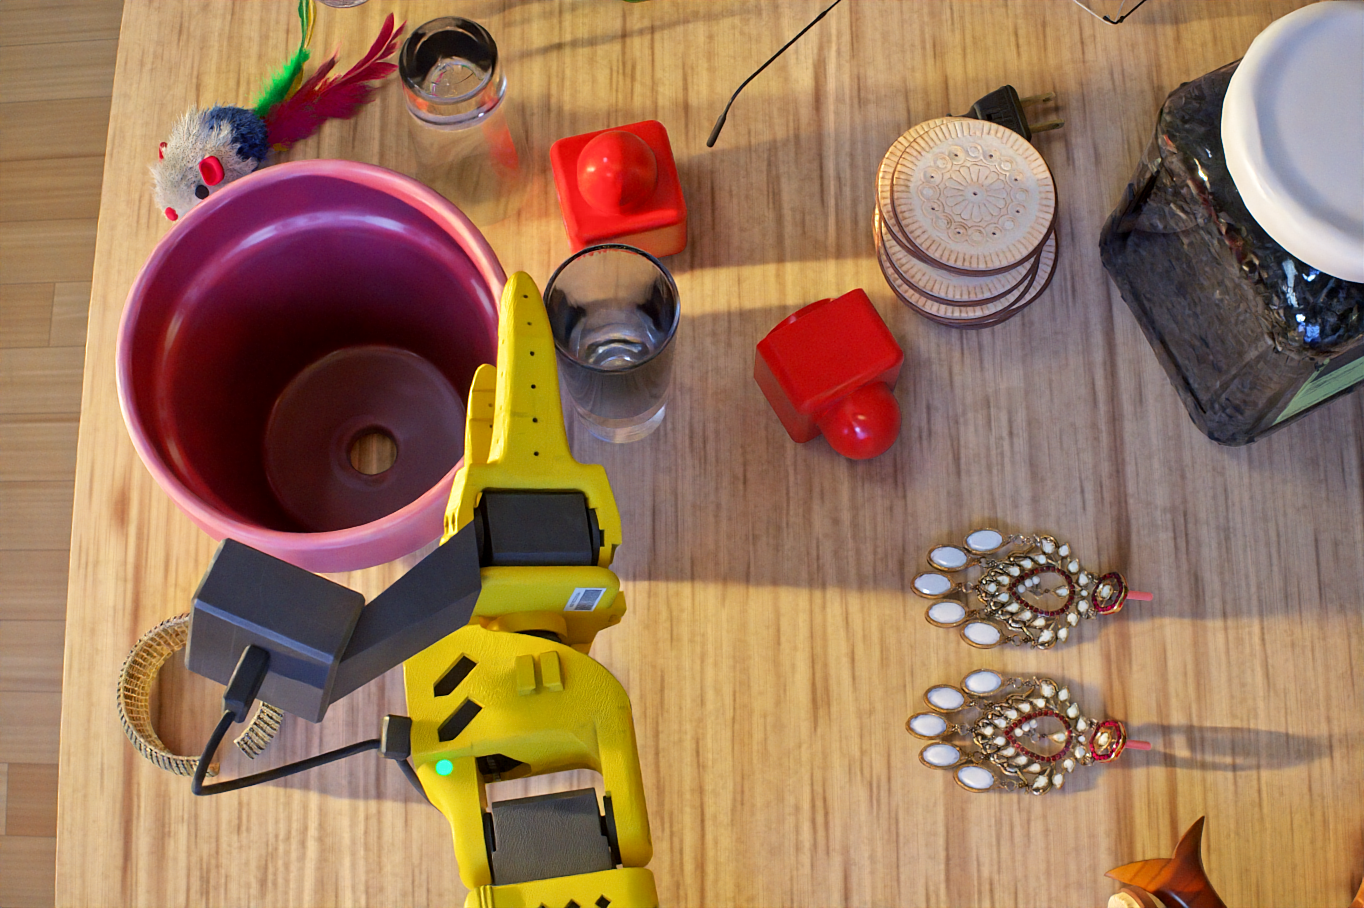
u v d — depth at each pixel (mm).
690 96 820
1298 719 744
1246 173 630
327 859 729
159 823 732
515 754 546
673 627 755
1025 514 768
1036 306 793
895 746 742
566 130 815
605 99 819
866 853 730
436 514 645
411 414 767
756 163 811
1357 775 737
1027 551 761
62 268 1373
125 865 727
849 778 738
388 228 702
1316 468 773
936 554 758
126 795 735
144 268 663
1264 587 759
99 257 799
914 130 754
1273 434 777
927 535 765
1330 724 743
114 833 731
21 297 1367
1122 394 782
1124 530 766
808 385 733
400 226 700
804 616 756
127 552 763
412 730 545
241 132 786
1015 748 738
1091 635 754
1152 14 833
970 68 824
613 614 581
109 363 786
